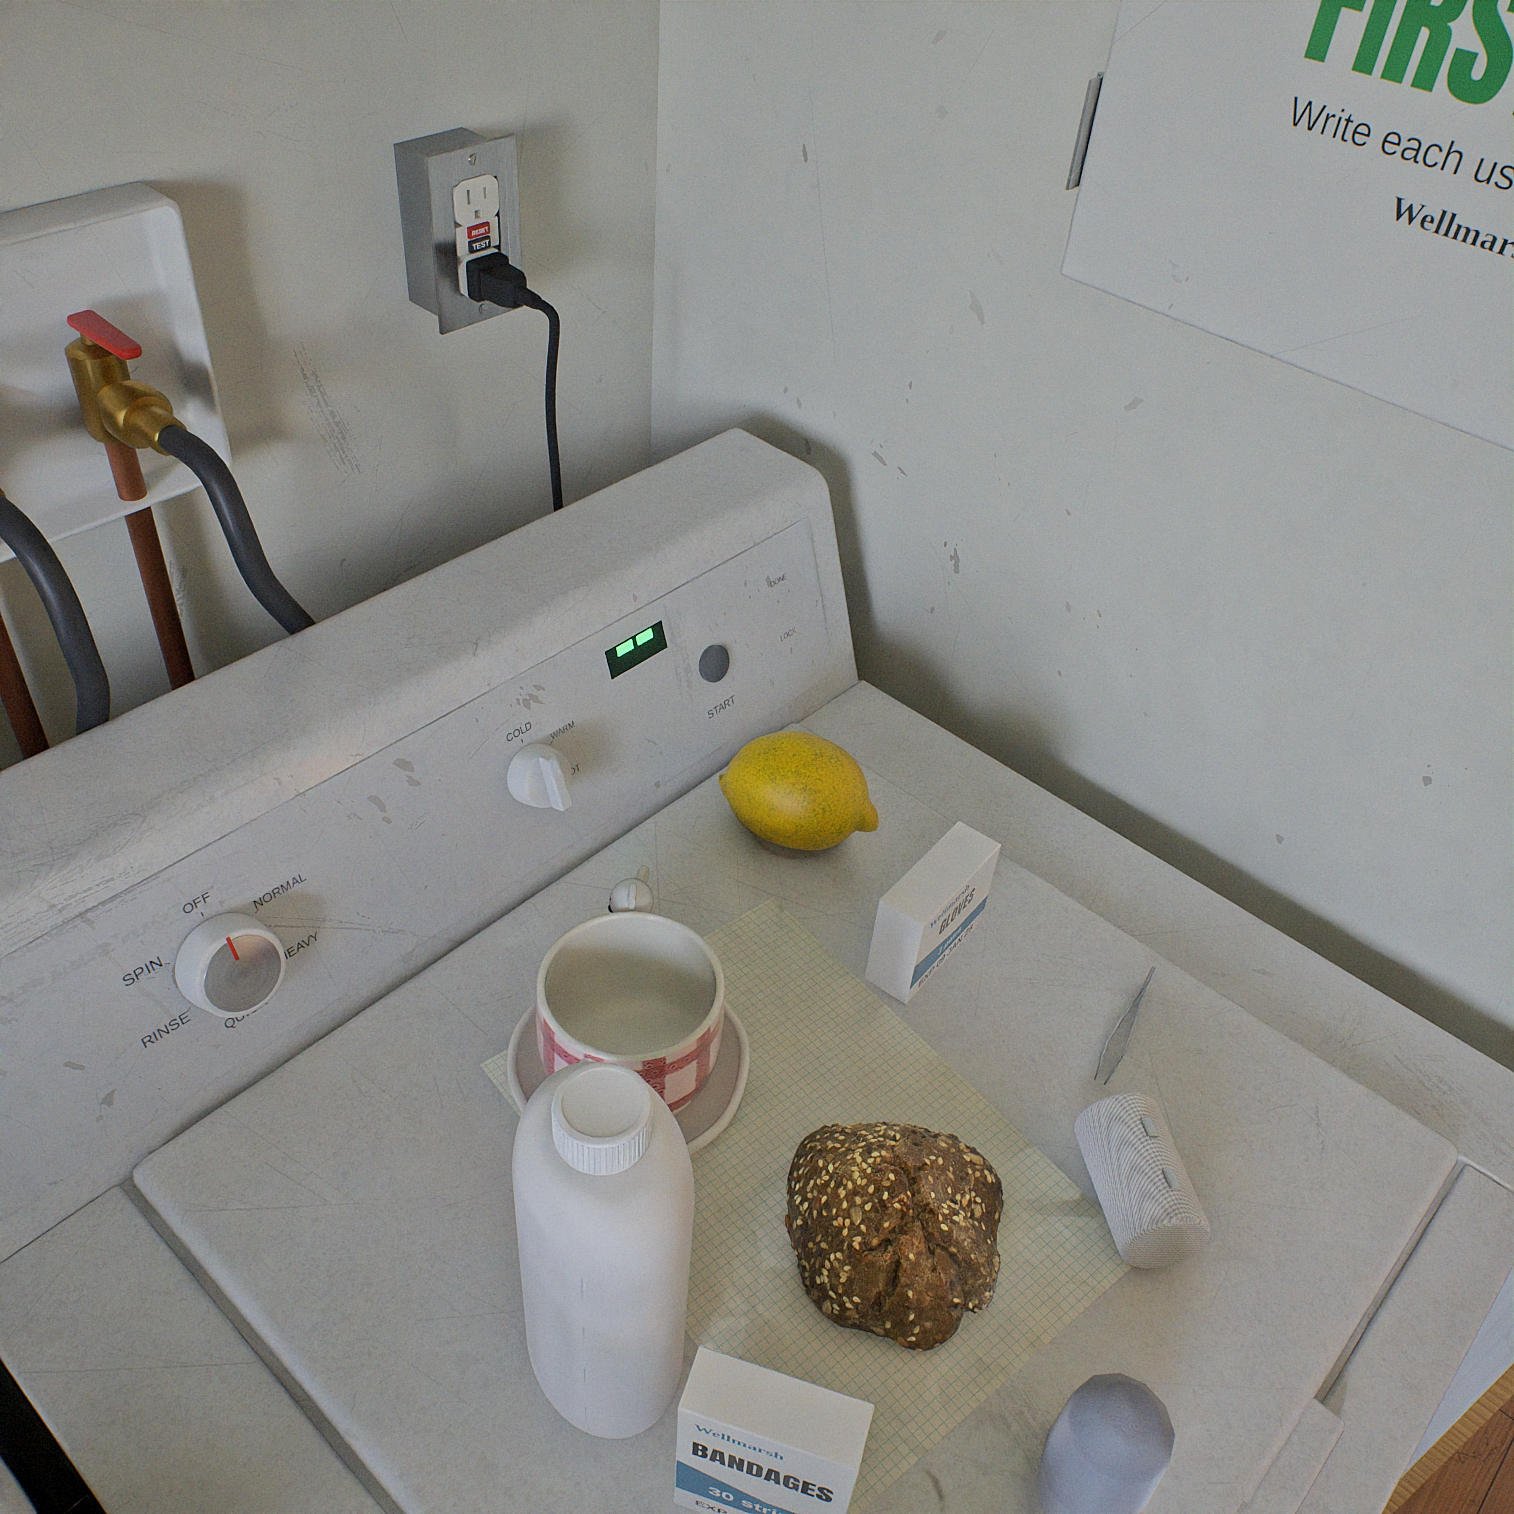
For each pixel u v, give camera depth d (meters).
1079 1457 0.554
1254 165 0.607
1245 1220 0.717
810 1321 0.660
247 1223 0.678
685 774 0.943
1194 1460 0.625
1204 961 0.868
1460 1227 0.741
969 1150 0.707
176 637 0.885
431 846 0.801
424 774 0.787
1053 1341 0.662
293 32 0.776
